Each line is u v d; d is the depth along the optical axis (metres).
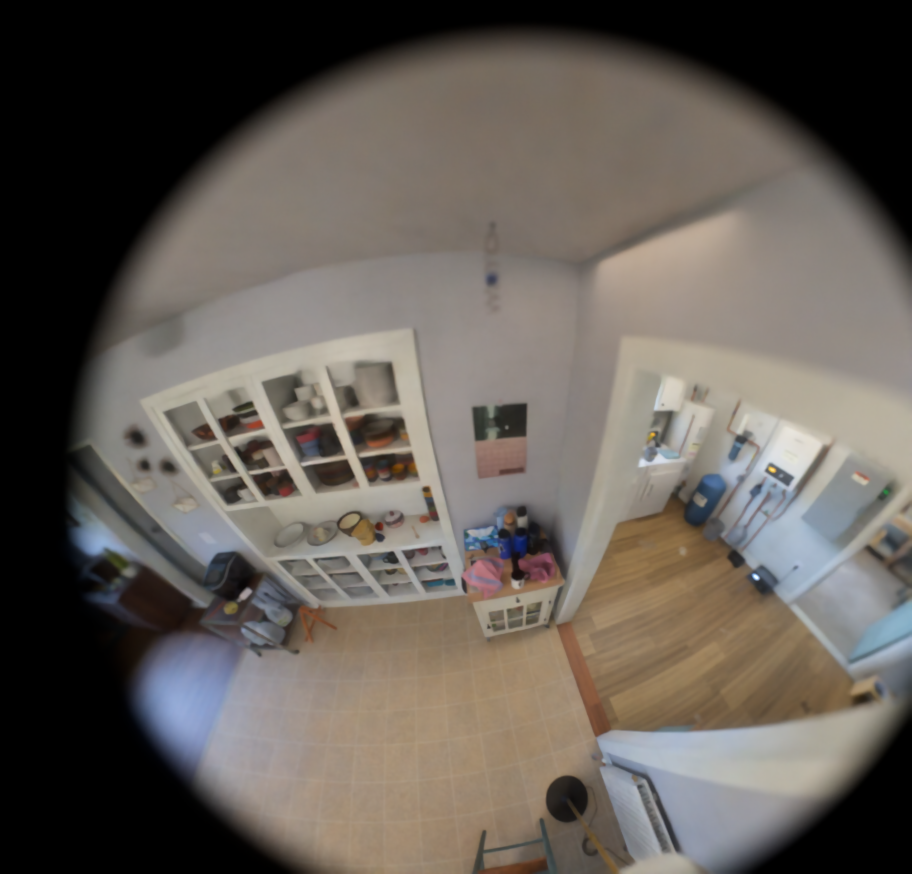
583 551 1.126
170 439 0.593
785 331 0.228
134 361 0.365
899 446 0.112
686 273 0.365
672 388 2.221
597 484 0.923
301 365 0.709
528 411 1.117
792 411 0.240
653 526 2.746
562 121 0.149
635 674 1.379
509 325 0.862
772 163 0.116
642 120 0.127
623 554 2.394
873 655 0.757
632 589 2.024
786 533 1.688
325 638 1.464
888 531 1.737
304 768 0.690
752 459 1.987
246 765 0.563
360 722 1.022
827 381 0.183
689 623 1.666
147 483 0.609
